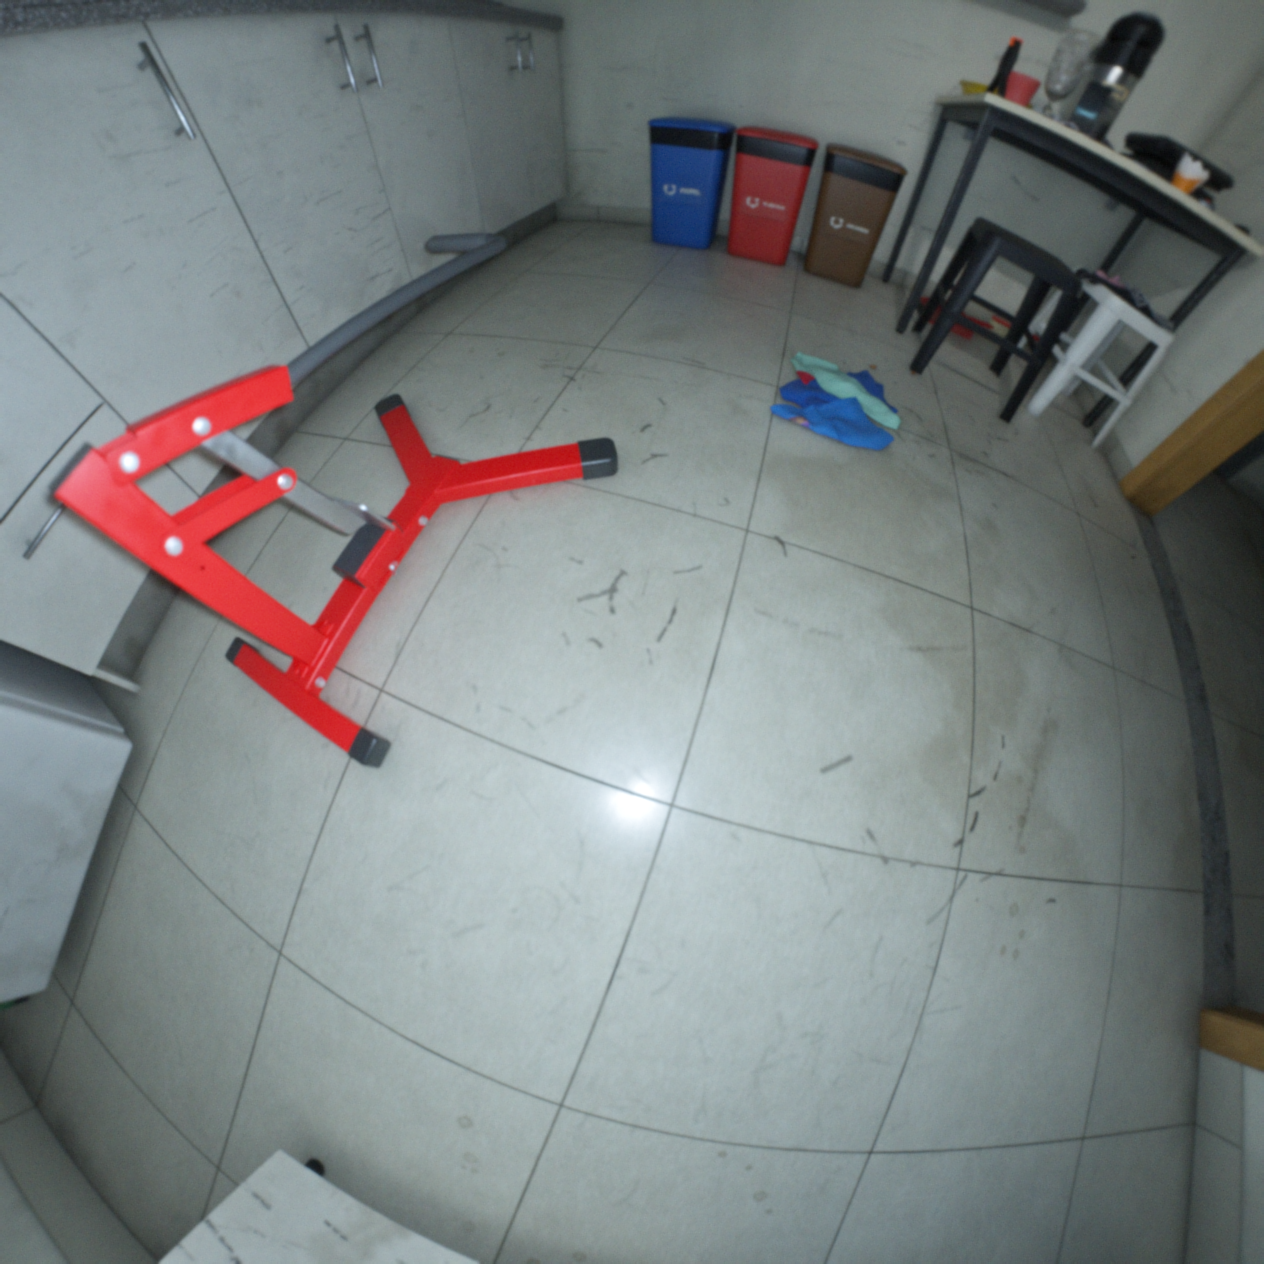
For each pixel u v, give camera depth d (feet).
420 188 2.509
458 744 1.797
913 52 1.855
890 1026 1.213
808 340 3.297
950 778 1.719
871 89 2.345
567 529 2.302
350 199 2.008
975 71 1.758
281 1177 0.615
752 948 1.432
